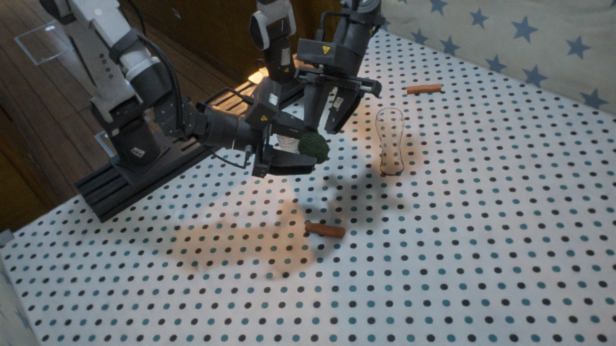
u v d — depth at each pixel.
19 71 3.161
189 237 0.936
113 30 0.722
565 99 1.042
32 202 1.495
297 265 0.848
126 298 0.858
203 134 0.743
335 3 1.687
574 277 0.748
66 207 1.057
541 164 0.922
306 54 0.728
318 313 0.776
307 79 0.804
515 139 0.981
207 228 0.945
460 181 0.925
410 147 1.014
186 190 1.033
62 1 0.709
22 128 2.659
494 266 0.784
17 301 0.876
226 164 1.072
